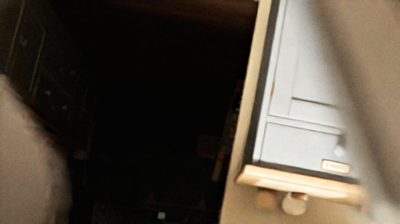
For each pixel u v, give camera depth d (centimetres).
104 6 303.0
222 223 203.3
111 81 479.2
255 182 184.3
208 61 367.6
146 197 776.7
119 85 488.6
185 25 308.8
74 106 416.8
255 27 216.5
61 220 718.2
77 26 346.6
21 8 272.5
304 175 162.1
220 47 334.6
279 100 167.3
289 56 169.6
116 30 340.2
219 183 779.2
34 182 7.2
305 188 172.4
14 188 6.7
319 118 166.4
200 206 772.1
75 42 382.4
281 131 165.8
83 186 834.7
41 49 313.6
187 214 769.0
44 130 371.1
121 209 942.6
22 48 285.1
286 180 161.9
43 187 7.3
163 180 780.5
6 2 252.4
